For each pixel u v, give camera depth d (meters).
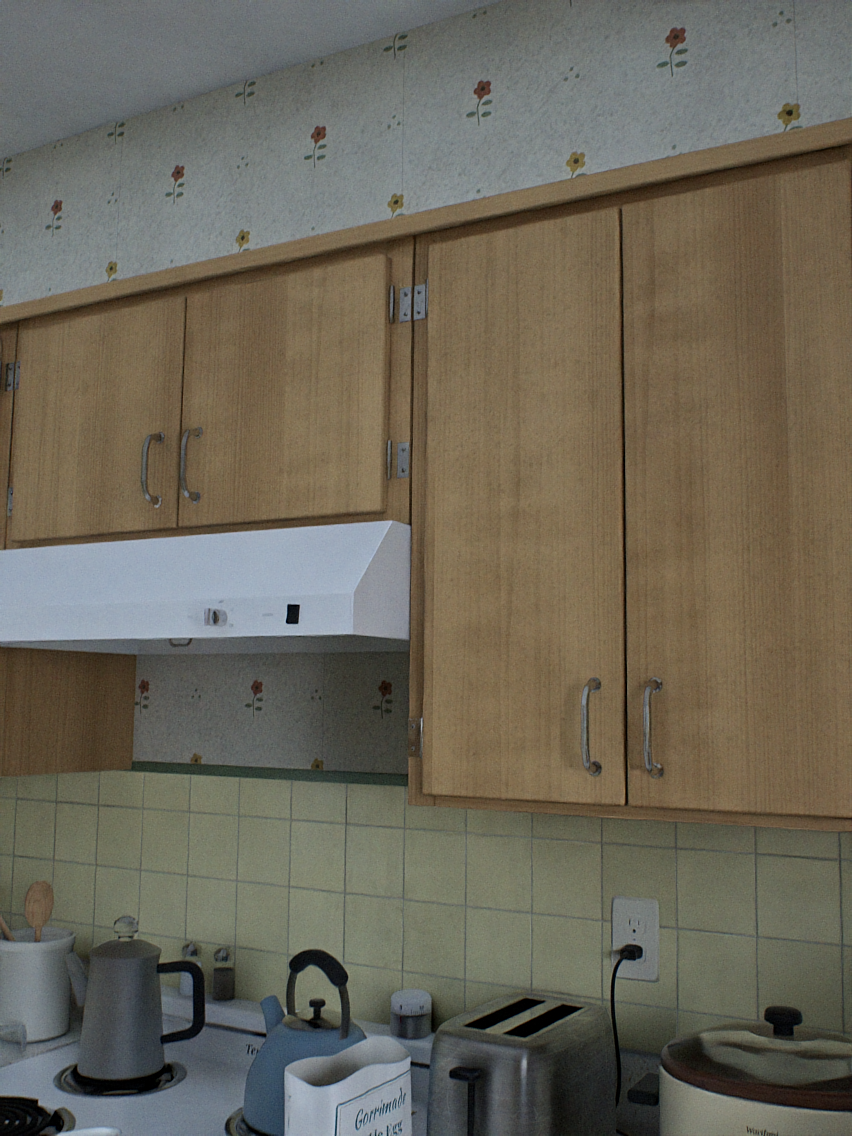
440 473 1.458
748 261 1.293
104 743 2.040
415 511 1.493
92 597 1.587
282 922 1.903
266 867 1.931
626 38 1.404
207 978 1.965
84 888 2.124
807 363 1.248
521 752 1.362
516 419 1.413
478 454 1.434
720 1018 1.544
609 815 1.321
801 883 1.513
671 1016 1.576
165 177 1.760
